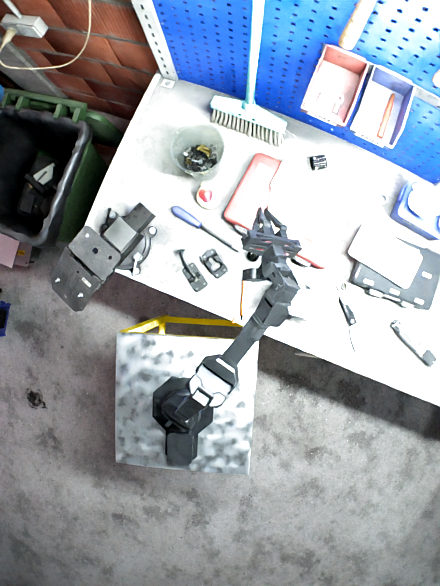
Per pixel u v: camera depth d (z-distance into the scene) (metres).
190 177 1.327
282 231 0.957
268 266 0.908
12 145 1.582
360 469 2.213
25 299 2.285
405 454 2.196
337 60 0.830
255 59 0.874
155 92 1.324
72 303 1.231
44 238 1.371
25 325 2.290
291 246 0.991
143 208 1.249
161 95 1.323
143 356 1.378
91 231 1.161
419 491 2.197
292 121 1.303
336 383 2.206
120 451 1.394
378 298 1.307
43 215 1.734
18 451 2.321
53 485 2.316
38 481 2.321
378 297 1.307
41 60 1.597
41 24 1.163
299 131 1.303
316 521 2.236
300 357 2.213
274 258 0.914
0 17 1.190
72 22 1.143
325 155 1.301
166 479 2.273
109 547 2.311
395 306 1.304
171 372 1.375
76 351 2.277
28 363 2.296
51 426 2.301
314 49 0.840
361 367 1.316
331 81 0.859
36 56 1.556
